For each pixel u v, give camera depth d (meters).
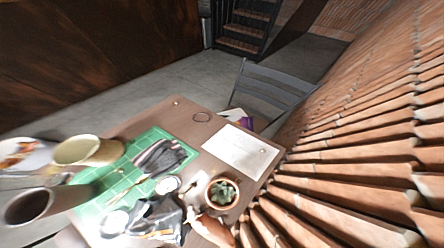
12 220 0.189
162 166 0.317
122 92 1.476
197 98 1.467
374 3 2.056
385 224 0.148
